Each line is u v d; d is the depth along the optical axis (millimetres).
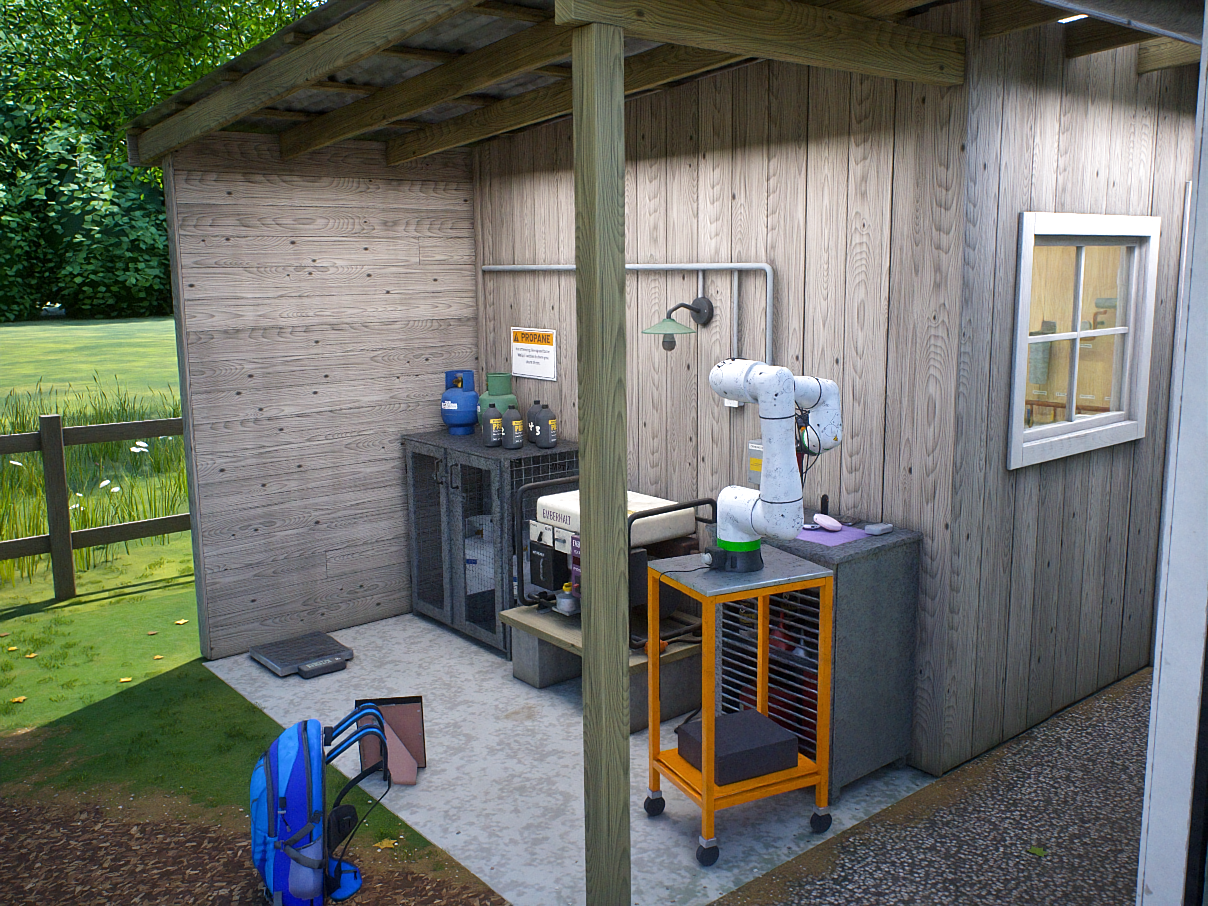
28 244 37661
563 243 5143
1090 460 4257
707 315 4418
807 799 3693
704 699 3207
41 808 3702
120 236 38051
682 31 2653
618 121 2547
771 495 3158
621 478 2690
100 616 5740
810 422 3518
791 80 3983
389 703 3791
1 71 37166
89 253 37995
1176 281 4553
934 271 3597
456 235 5627
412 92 4025
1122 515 4496
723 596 3168
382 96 4198
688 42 2717
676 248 4555
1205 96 1807
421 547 5657
